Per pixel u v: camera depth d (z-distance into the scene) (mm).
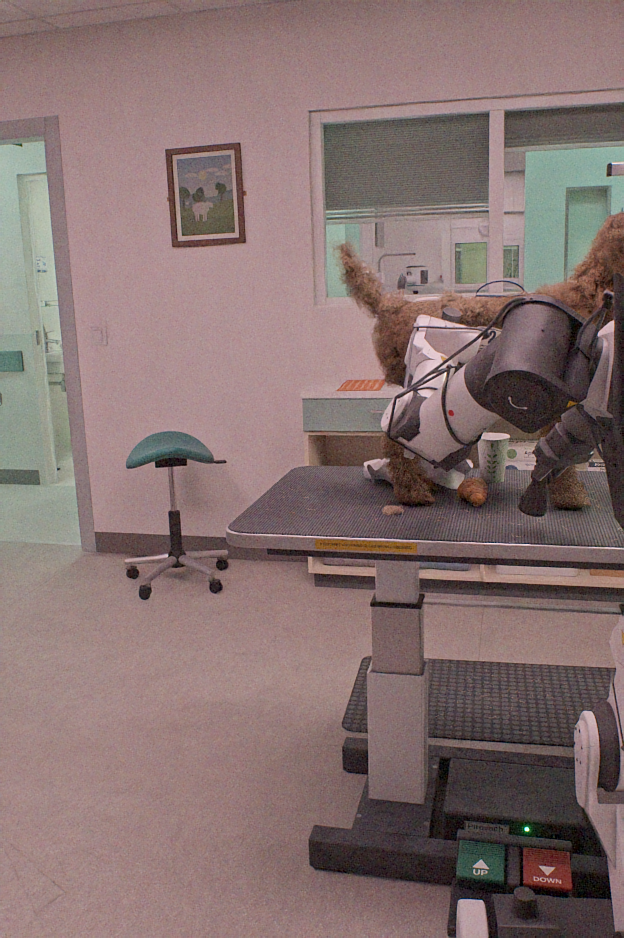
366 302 1814
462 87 3391
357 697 2688
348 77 3488
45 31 3731
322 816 2104
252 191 3693
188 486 4090
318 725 2543
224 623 3337
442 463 1281
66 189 3897
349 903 1799
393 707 1970
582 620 3235
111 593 3704
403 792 2015
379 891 1832
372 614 1940
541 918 1453
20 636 3271
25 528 4763
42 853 1991
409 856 1843
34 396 5669
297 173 3629
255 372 3878
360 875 1885
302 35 3493
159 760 2380
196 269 3834
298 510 1819
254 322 3826
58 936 1726
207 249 3801
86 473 4202
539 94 3362
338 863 1891
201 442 3839
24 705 2721
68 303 4017
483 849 1729
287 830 2054
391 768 2008
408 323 1729
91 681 2877
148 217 3833
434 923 1731
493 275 3566
